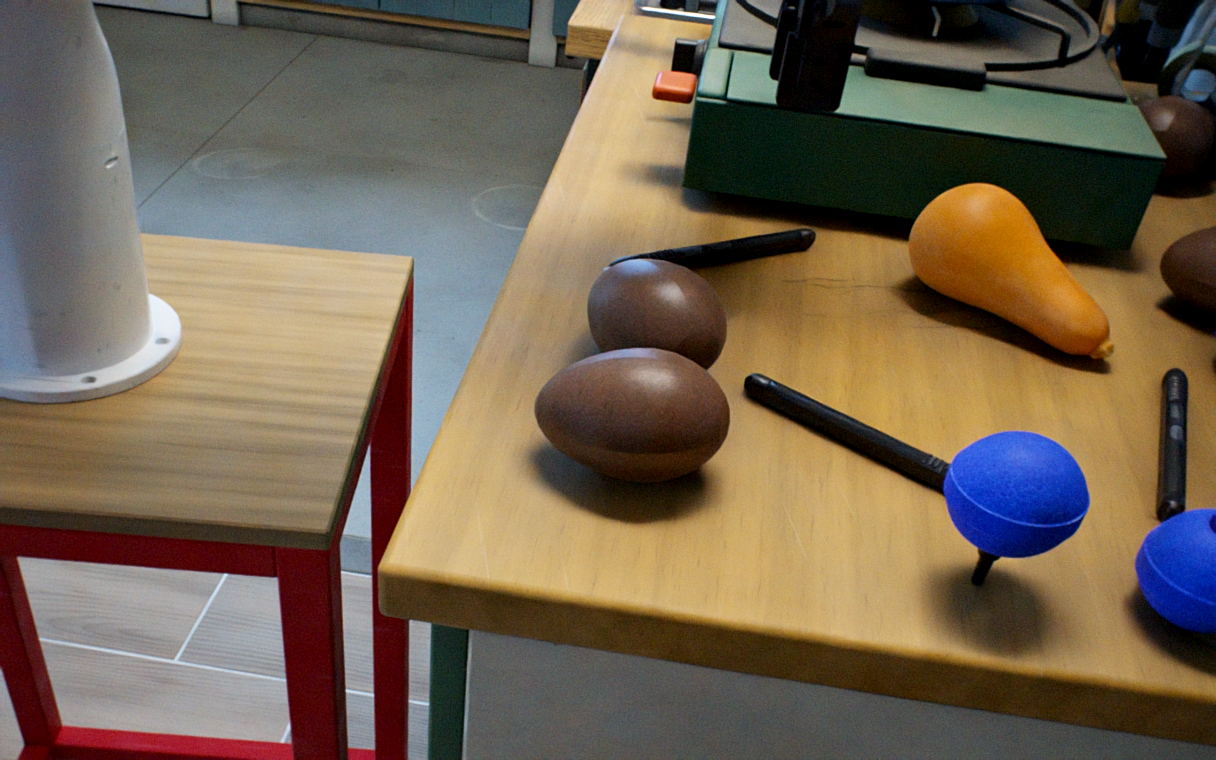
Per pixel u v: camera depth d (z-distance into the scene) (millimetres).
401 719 1173
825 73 611
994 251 634
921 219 657
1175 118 804
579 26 1124
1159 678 456
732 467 538
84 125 640
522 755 533
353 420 723
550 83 3135
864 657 461
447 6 3134
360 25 3239
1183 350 658
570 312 632
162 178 2511
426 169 2657
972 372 620
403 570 468
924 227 652
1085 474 557
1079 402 606
